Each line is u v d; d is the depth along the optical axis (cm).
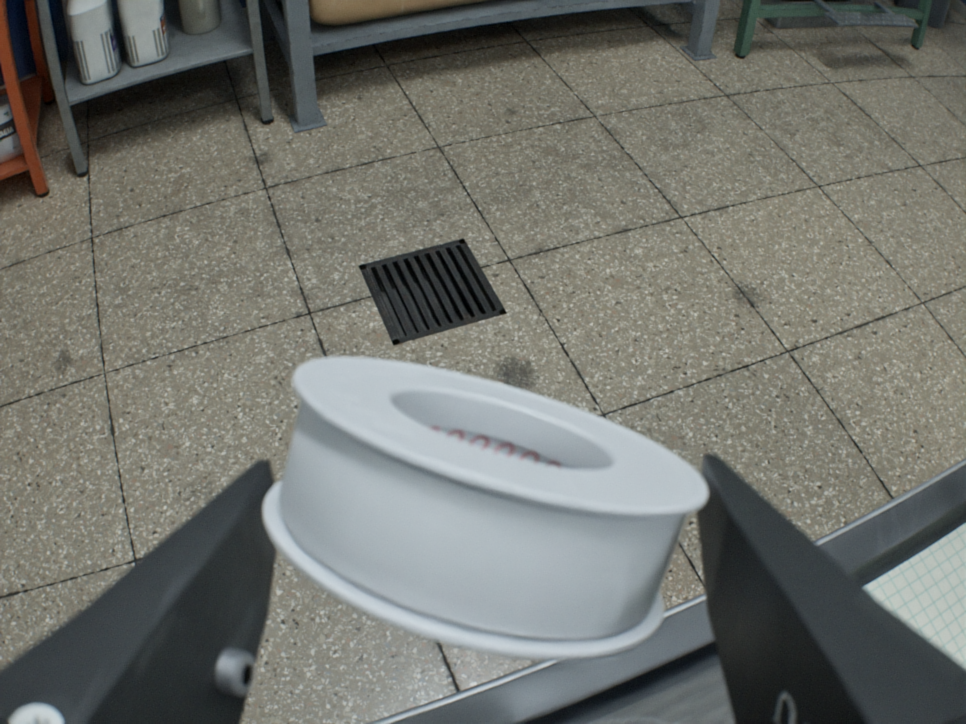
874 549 22.9
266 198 177.1
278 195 177.8
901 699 6.6
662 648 21.0
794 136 201.5
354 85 206.5
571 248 169.9
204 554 9.4
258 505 11.0
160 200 176.5
